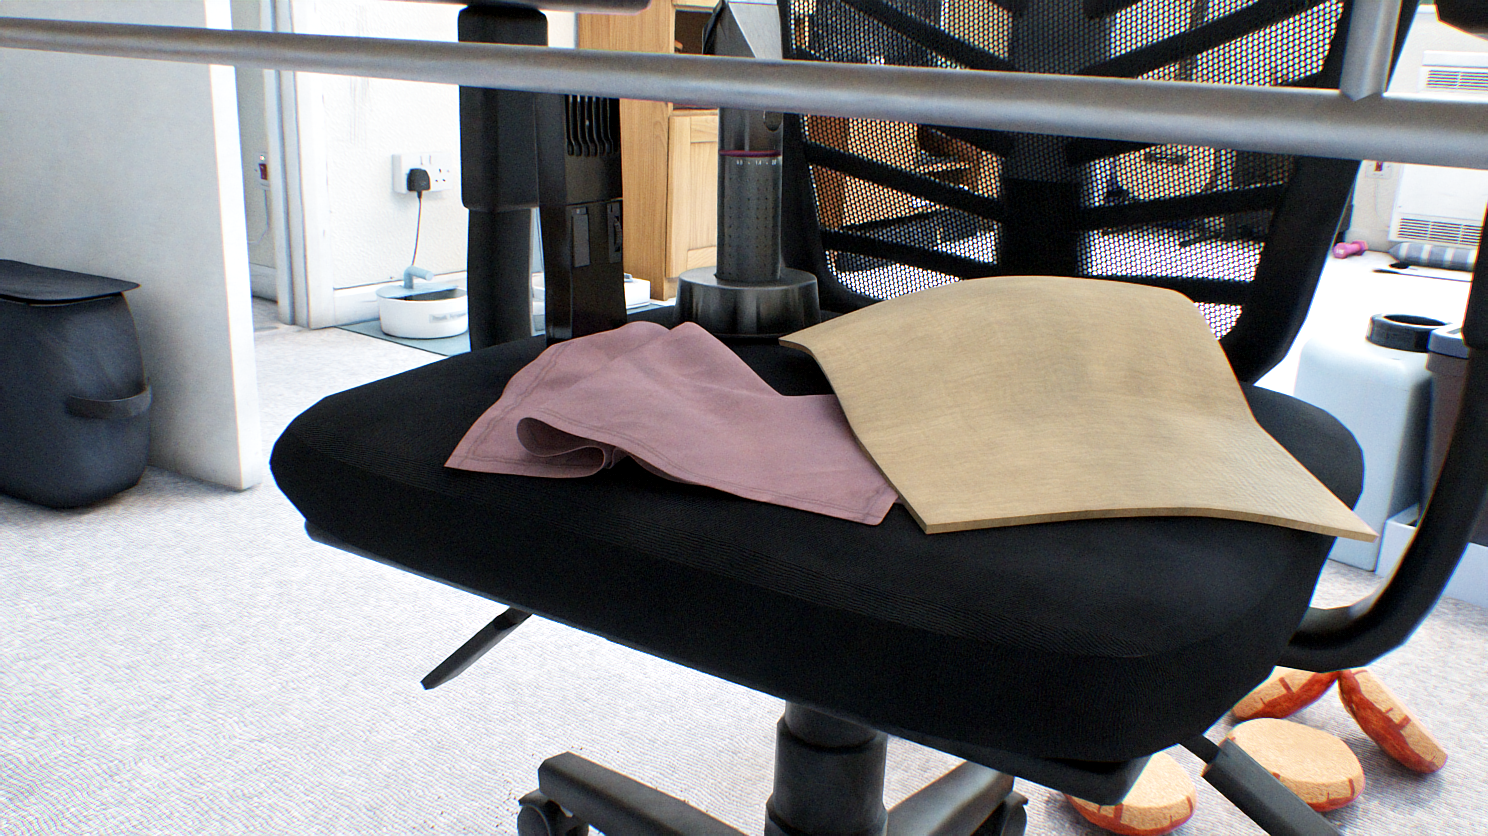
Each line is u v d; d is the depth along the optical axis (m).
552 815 1.025
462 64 0.454
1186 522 0.530
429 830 1.082
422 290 2.819
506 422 0.592
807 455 0.573
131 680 1.303
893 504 0.532
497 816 1.101
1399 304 3.684
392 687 1.312
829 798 0.744
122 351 1.696
